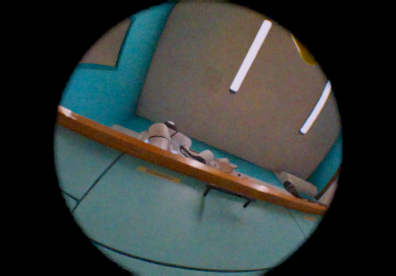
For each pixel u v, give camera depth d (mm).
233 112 2116
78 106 795
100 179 228
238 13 1488
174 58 1753
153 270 144
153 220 211
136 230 184
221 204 321
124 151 328
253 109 2101
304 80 1891
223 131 2256
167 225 215
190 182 343
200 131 2244
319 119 2190
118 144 319
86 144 283
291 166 2643
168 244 187
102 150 294
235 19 1532
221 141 2338
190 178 357
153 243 178
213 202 315
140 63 1465
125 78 1293
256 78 1892
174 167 353
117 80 1163
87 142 290
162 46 1676
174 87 1927
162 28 1534
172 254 176
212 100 2026
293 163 2610
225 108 2085
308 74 1844
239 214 315
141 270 137
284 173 2309
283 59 1762
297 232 335
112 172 256
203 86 1922
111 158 287
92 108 970
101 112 1125
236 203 349
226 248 219
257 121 2192
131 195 233
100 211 180
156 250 171
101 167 252
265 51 1721
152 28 1290
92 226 154
